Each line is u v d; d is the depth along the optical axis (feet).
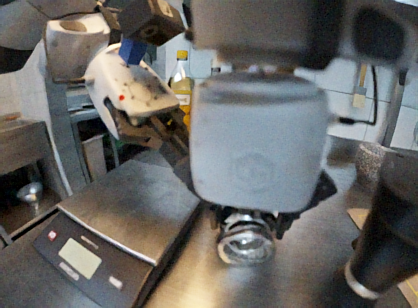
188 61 1.766
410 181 0.277
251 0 0.180
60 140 3.340
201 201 0.578
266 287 0.506
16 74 3.109
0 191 3.113
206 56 1.694
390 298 0.380
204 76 1.779
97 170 4.964
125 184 0.842
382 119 1.363
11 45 0.352
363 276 0.316
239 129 0.344
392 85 1.221
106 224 0.570
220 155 0.390
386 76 1.216
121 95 0.496
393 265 0.242
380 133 1.413
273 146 0.343
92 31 0.474
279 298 0.463
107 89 0.498
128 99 0.508
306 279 0.521
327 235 0.722
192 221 0.778
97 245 0.515
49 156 3.318
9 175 3.370
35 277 0.393
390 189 0.251
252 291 0.494
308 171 0.358
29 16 0.337
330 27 0.175
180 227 0.619
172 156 0.610
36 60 2.601
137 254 0.477
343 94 1.427
